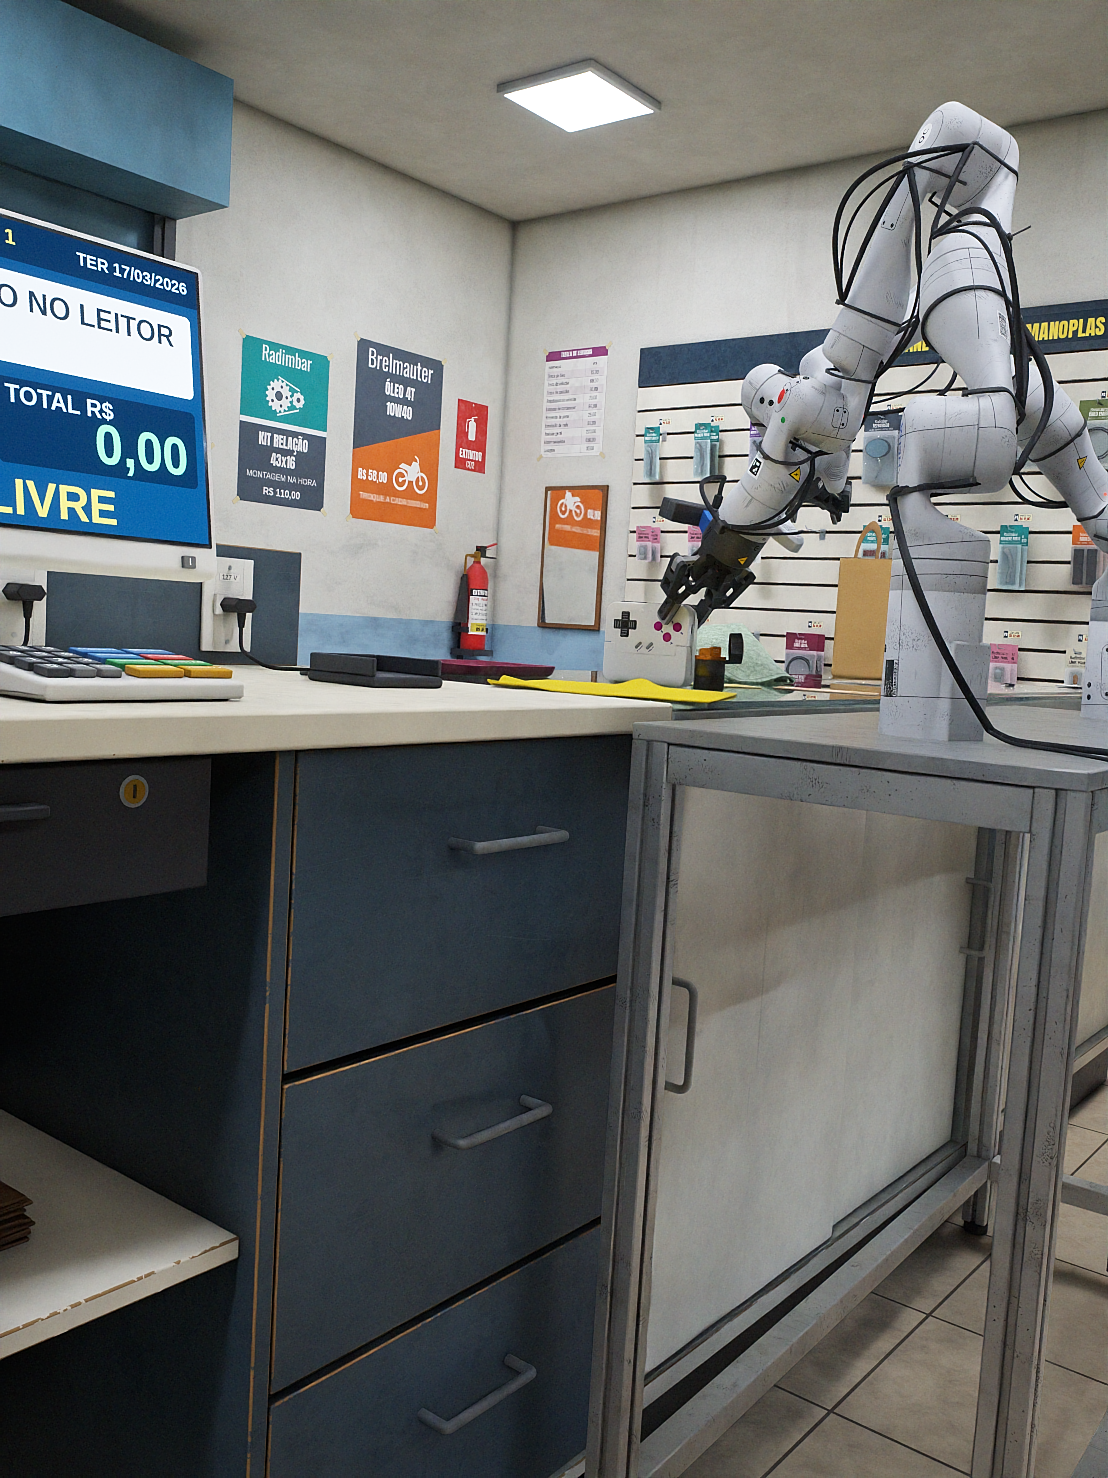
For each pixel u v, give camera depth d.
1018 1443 1.029
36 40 3.627
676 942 1.423
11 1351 0.849
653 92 4.292
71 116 3.730
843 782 1.101
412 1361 1.138
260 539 4.844
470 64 4.160
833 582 4.842
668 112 4.449
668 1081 1.440
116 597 1.481
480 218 5.598
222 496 4.690
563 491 5.622
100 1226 0.996
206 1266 0.970
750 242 5.035
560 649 5.685
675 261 5.252
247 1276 0.990
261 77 4.360
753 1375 1.512
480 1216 1.193
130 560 1.189
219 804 0.993
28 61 3.615
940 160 1.401
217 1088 1.006
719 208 5.116
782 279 4.954
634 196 5.328
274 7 3.848
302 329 4.899
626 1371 1.259
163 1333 1.062
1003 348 1.256
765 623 5.026
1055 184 4.315
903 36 3.794
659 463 5.308
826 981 1.737
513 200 5.469
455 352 5.560
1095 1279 2.084
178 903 1.030
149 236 4.335
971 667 1.230
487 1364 1.224
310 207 4.871
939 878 2.061
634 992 1.242
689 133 4.624
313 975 0.999
